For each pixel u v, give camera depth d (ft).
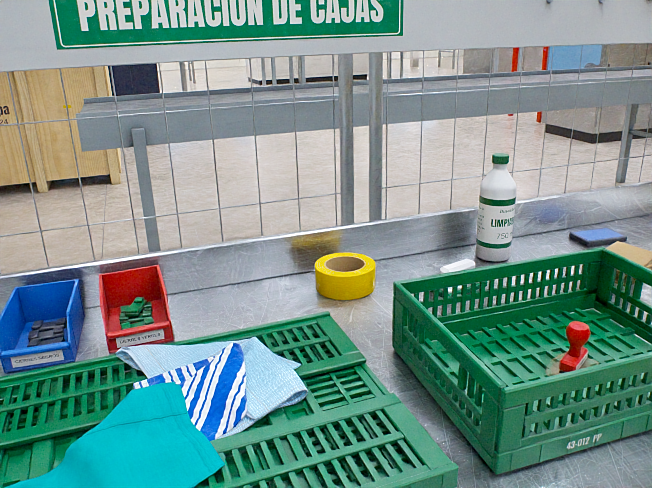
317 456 2.116
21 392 2.551
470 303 3.029
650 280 2.876
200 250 3.634
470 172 17.568
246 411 2.387
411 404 2.546
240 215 14.146
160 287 3.431
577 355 2.658
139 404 2.280
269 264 3.830
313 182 16.928
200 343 2.909
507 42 3.834
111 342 2.995
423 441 2.176
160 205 15.144
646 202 4.836
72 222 13.994
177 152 21.636
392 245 4.109
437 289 2.928
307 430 2.277
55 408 2.437
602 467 2.144
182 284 3.669
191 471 2.054
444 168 18.130
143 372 2.641
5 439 2.238
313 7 3.328
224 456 2.215
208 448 2.158
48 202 15.727
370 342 3.055
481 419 2.161
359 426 2.284
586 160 18.705
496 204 3.863
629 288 3.031
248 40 3.267
